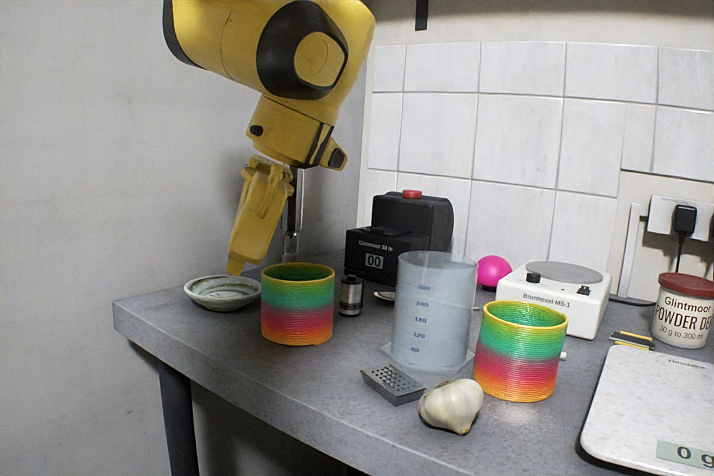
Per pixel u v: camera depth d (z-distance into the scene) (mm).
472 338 495
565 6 678
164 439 633
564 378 402
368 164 932
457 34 795
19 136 413
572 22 676
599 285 546
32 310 452
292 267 506
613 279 693
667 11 584
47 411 474
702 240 578
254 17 354
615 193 672
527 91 734
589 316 489
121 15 483
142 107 536
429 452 291
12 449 433
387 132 899
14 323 434
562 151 714
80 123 471
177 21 396
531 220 759
